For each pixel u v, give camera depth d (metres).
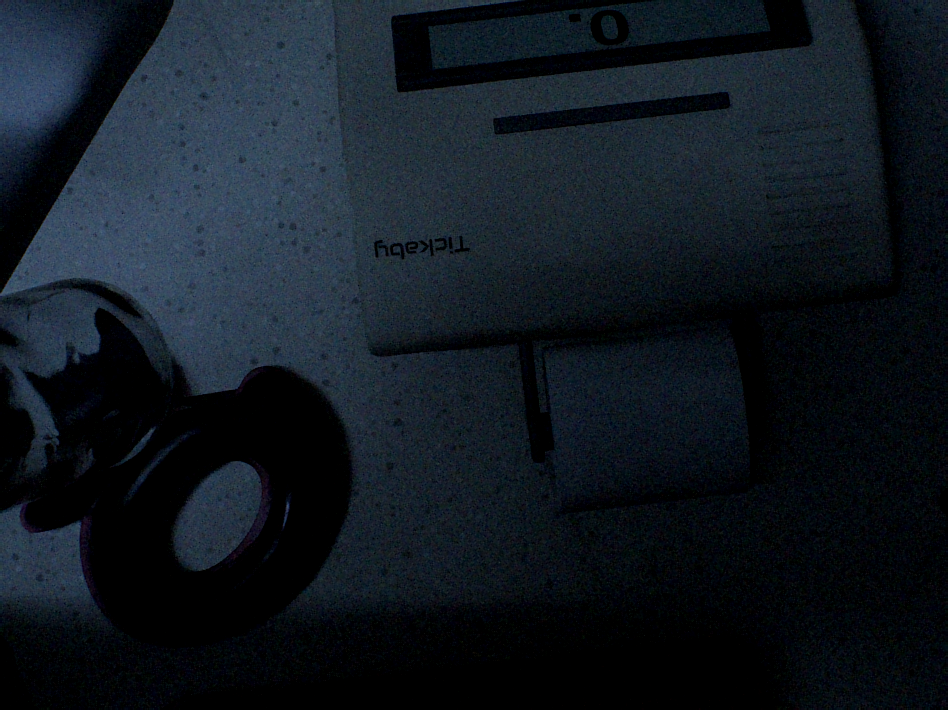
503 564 0.729
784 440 0.729
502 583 0.729
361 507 0.729
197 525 0.729
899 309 0.728
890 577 0.729
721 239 0.672
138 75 0.727
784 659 0.730
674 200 0.672
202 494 0.729
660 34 0.680
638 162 0.671
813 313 0.728
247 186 0.728
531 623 0.729
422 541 0.729
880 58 0.727
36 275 0.728
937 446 0.729
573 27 0.686
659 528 0.729
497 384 0.728
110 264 0.728
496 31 0.687
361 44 0.692
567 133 0.671
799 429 0.729
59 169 0.271
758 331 0.728
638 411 0.660
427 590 0.729
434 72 0.674
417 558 0.729
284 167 0.728
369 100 0.673
